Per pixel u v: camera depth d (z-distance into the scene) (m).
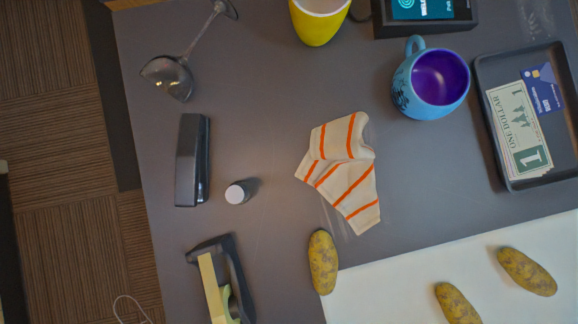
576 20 1.267
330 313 0.404
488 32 0.421
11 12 1.272
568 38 0.421
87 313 1.218
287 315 0.405
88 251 1.228
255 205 0.411
